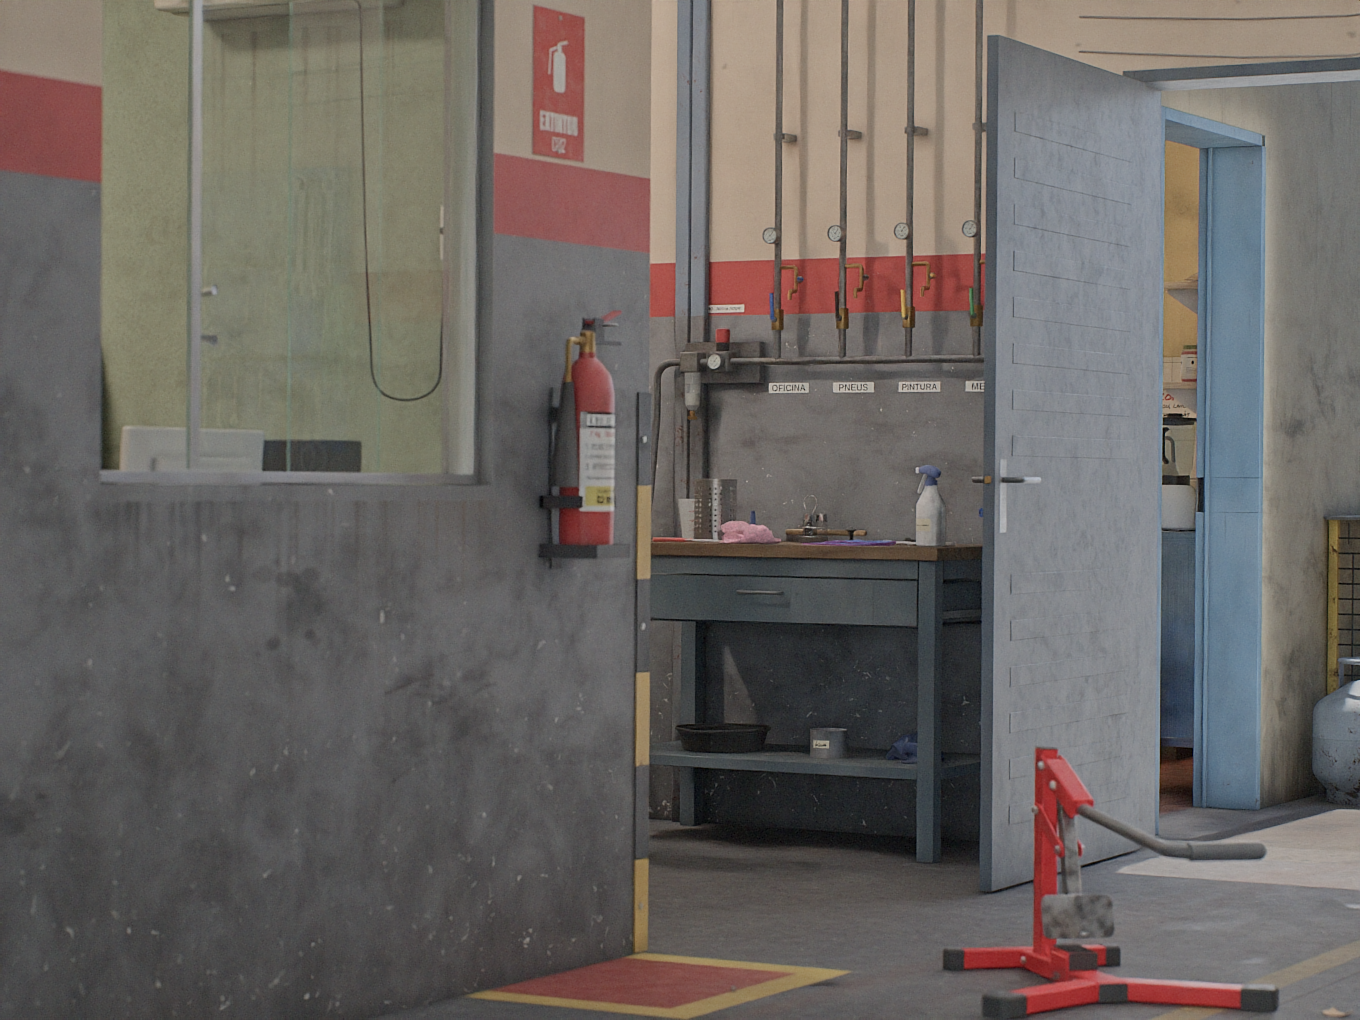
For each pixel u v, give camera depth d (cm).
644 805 700.4
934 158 927.8
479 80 647.0
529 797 660.7
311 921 596.0
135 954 552.2
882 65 935.7
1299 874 848.7
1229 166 1018.0
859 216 939.6
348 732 605.5
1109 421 872.8
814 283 946.9
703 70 961.5
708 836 929.0
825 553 880.7
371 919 612.7
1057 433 838.6
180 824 562.4
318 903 597.9
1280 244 1029.6
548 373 665.1
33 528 528.3
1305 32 873.7
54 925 534.0
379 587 613.7
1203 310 1022.5
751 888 811.1
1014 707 814.3
